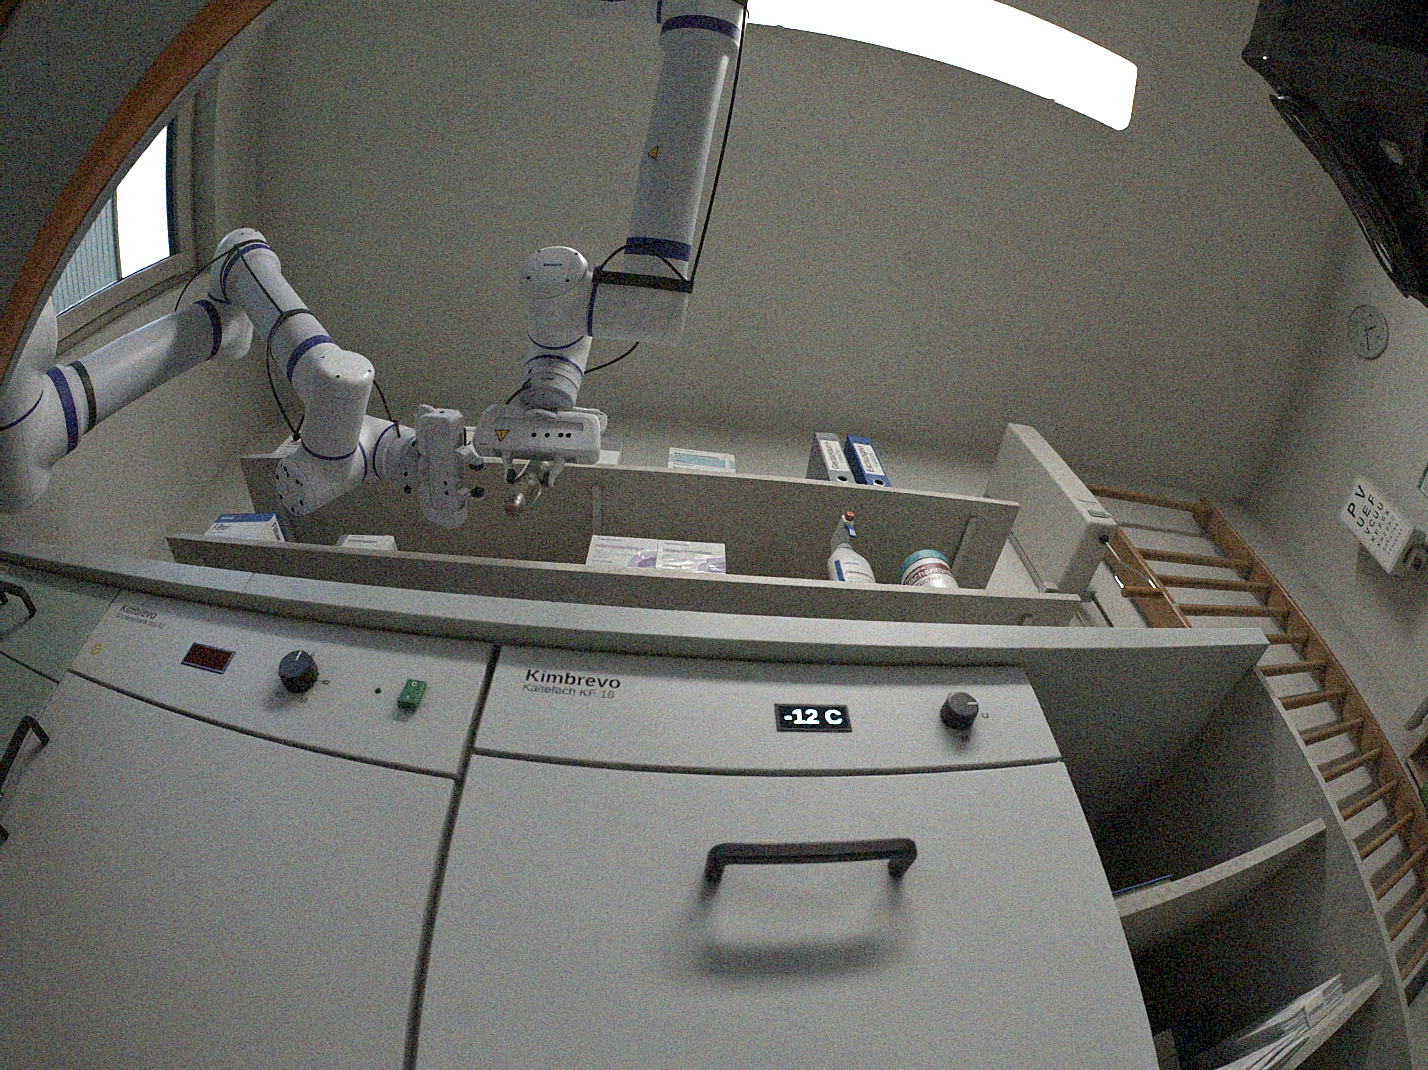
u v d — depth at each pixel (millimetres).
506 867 352
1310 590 1935
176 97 129
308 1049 205
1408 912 576
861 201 1747
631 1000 294
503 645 511
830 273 1904
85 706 323
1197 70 1255
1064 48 1270
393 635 497
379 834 347
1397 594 1453
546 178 1641
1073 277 1884
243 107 1147
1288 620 1588
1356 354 1626
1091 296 1926
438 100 1406
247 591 475
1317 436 1968
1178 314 1940
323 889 300
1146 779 784
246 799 332
